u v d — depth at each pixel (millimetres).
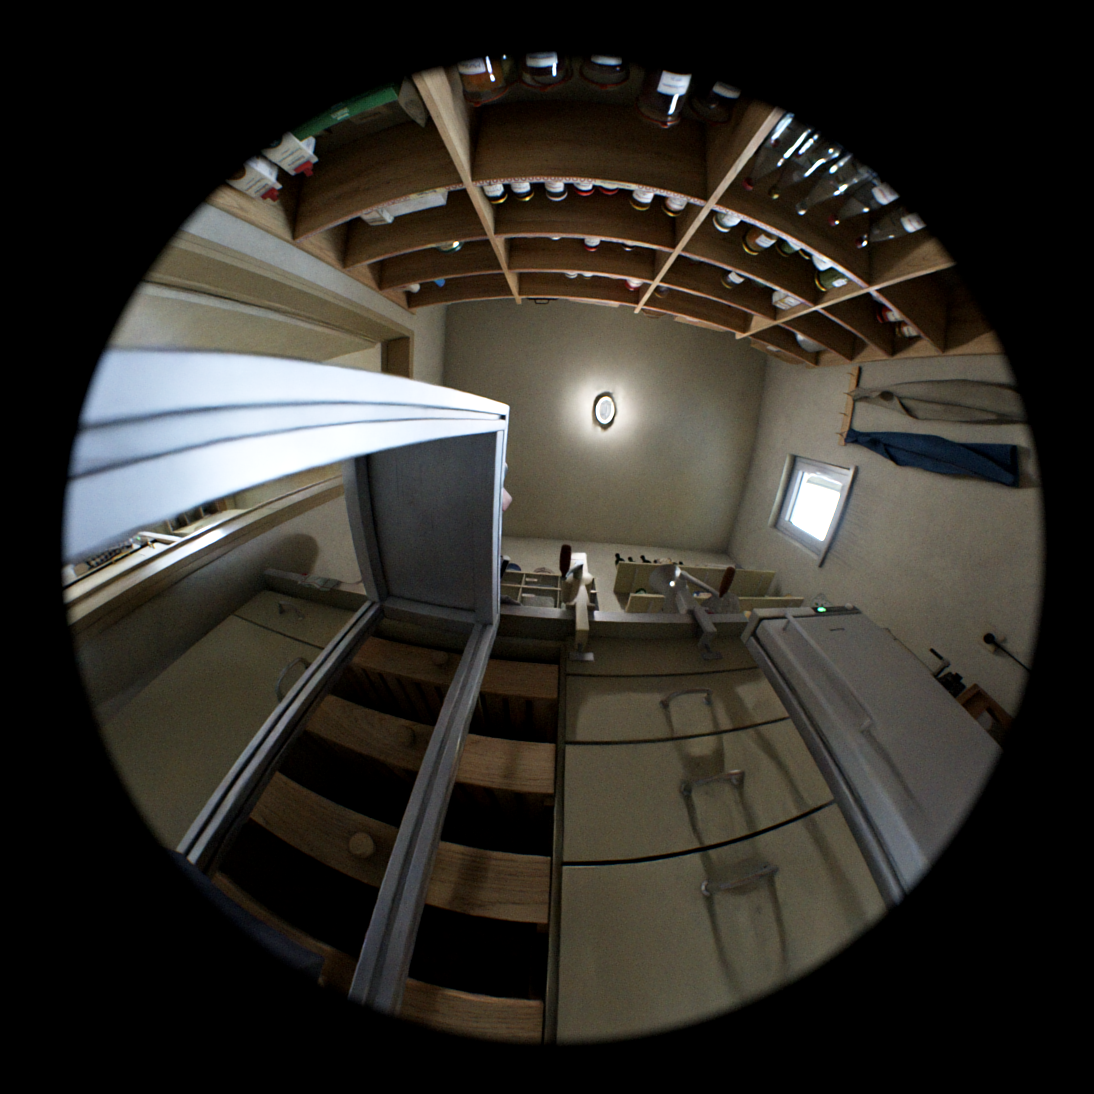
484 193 400
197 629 353
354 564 1116
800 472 1444
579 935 125
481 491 393
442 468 415
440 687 467
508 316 1559
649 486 2126
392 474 420
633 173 301
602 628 588
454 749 282
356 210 322
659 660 536
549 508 2252
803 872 131
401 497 439
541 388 1818
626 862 437
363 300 765
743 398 1718
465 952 165
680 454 1987
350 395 82
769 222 310
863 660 381
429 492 434
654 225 519
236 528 492
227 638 389
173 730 162
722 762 316
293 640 455
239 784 134
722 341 1527
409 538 476
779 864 153
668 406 1822
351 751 315
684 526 2267
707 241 522
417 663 491
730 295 779
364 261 567
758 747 326
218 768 166
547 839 363
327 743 331
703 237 516
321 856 148
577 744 379
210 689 266
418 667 483
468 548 480
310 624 513
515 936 255
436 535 471
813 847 154
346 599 597
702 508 2181
